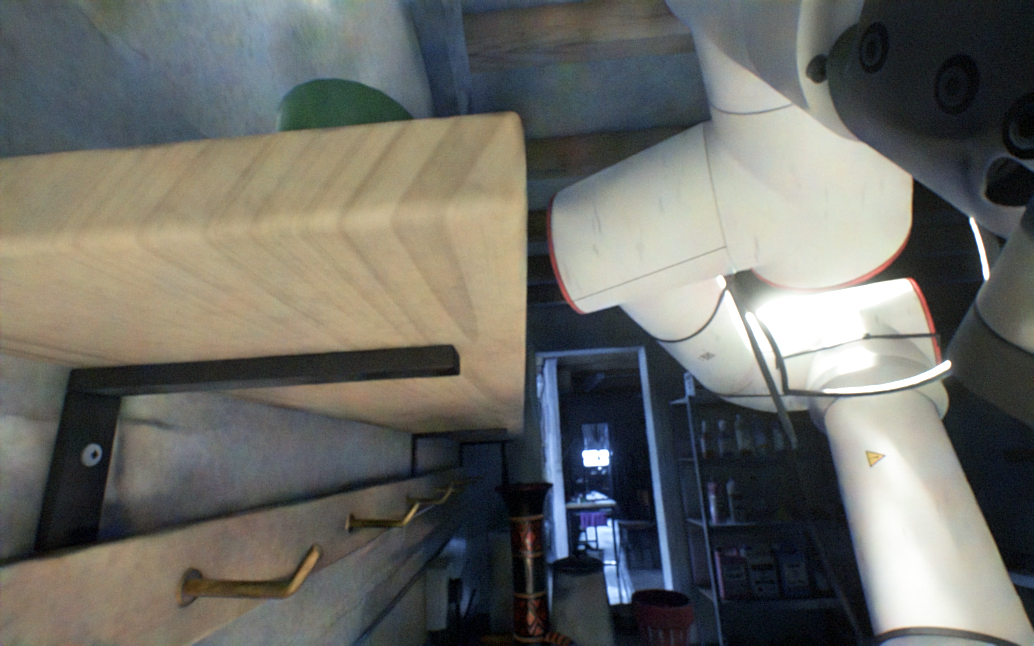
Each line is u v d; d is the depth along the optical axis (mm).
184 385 171
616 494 12386
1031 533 3035
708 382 493
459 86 1363
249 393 250
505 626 1164
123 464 195
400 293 112
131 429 200
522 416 500
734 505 2891
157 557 189
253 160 82
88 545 164
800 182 191
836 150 177
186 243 82
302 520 314
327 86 196
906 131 85
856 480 383
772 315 518
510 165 79
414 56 864
